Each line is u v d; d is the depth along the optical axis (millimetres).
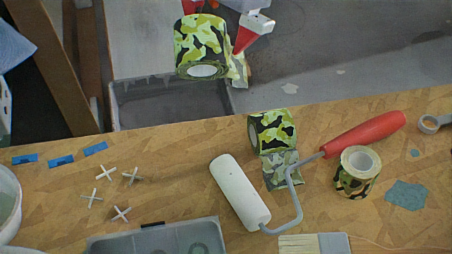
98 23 2029
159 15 1998
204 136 741
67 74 1377
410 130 762
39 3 1193
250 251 640
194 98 1770
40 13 1214
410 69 1949
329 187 699
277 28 2053
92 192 680
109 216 660
